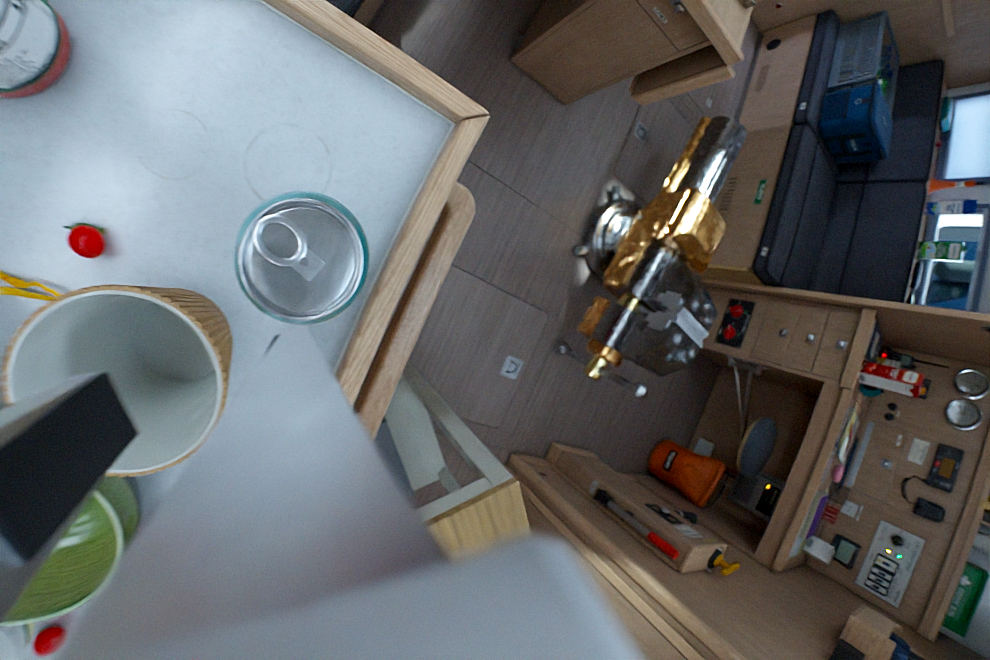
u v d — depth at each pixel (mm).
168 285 240
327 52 271
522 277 1441
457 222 417
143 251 229
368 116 296
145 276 232
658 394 1956
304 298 164
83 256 199
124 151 214
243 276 147
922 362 1366
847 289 1669
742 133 1373
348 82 283
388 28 1069
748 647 703
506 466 1510
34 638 207
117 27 199
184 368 249
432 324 1292
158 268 235
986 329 1004
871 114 1442
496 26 1241
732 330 1794
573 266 1552
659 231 1329
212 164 244
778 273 1582
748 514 1756
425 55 1140
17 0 140
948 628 1009
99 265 216
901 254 1522
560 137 1438
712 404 2191
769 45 1983
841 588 1281
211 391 224
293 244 159
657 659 760
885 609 1168
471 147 325
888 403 1459
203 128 237
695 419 2190
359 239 170
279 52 253
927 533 1171
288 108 264
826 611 1017
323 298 169
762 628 802
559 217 1486
